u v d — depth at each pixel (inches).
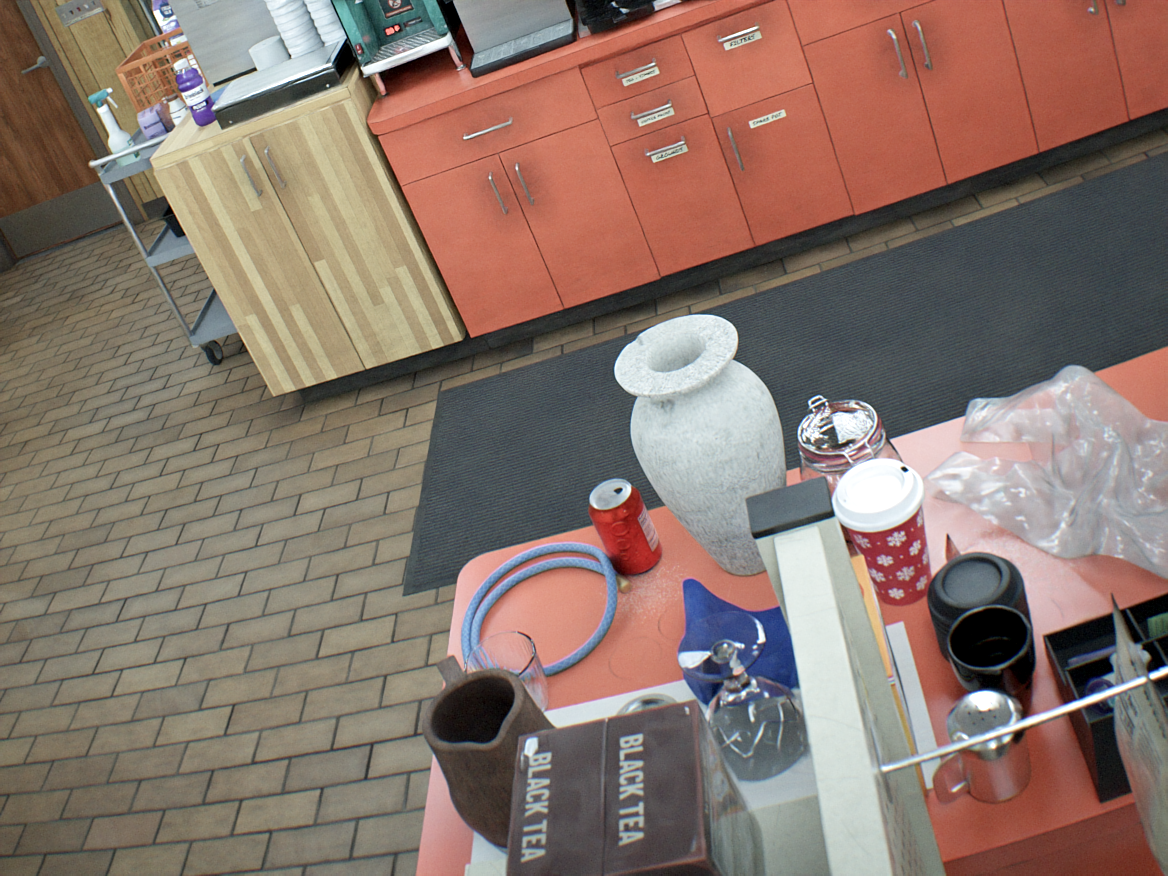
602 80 134.18
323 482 138.83
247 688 110.24
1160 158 127.32
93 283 235.06
